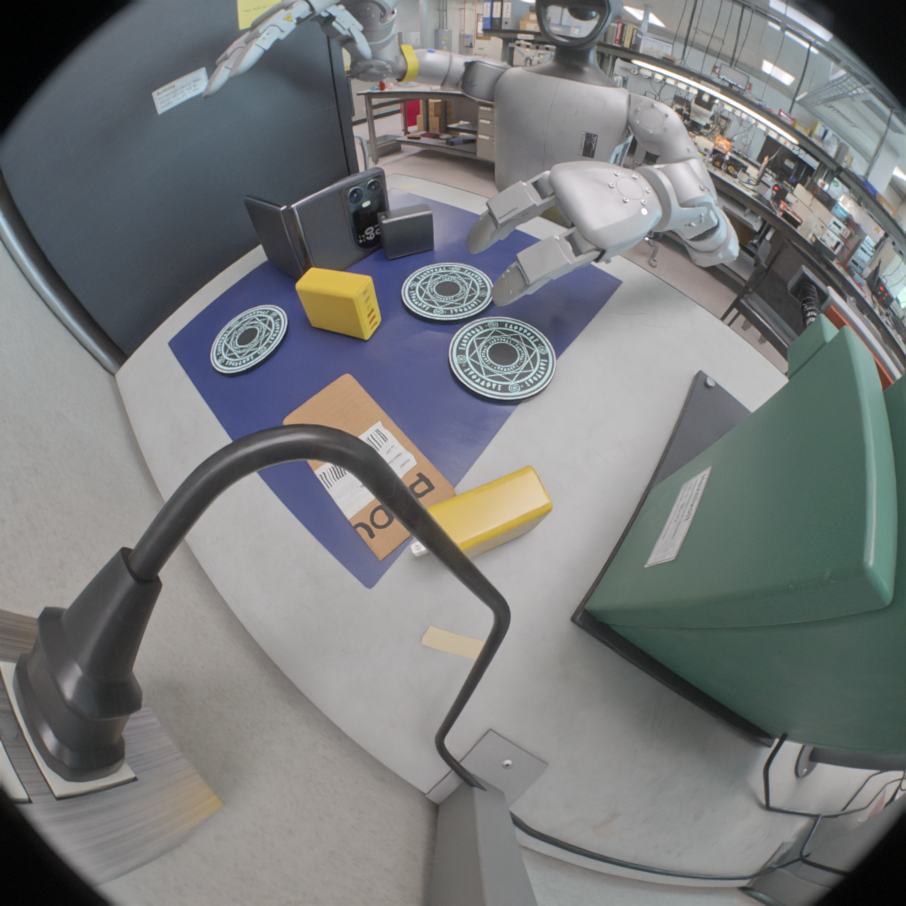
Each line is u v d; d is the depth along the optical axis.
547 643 0.214
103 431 0.221
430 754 0.180
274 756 0.124
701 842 0.120
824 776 0.109
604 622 0.203
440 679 0.204
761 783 0.137
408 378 0.298
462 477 0.262
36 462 0.097
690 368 0.317
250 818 0.071
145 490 0.243
